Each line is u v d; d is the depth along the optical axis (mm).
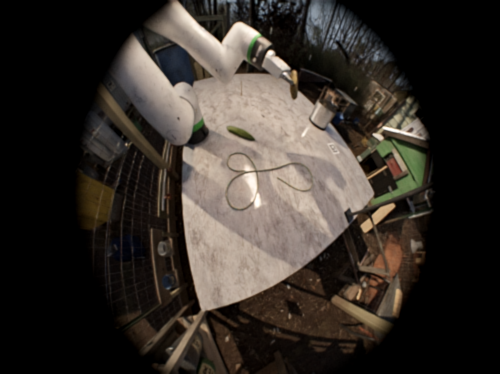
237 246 326
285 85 945
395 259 948
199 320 481
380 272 521
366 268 700
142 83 109
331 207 413
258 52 226
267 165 458
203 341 452
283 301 908
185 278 892
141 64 88
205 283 267
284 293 945
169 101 178
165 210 936
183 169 412
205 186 393
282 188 422
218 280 277
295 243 345
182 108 225
